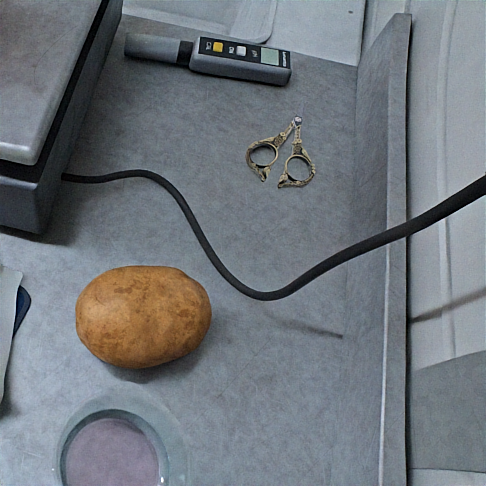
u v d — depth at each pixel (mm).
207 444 332
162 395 347
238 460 327
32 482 320
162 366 356
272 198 425
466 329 263
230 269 393
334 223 414
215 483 321
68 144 401
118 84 487
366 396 307
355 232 396
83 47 391
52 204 398
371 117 427
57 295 381
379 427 282
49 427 336
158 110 471
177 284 323
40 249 400
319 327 371
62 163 396
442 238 307
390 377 293
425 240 324
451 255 293
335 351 362
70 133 398
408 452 278
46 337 365
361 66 490
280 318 374
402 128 386
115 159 444
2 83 328
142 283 316
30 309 376
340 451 318
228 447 331
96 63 435
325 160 445
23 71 333
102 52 452
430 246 316
